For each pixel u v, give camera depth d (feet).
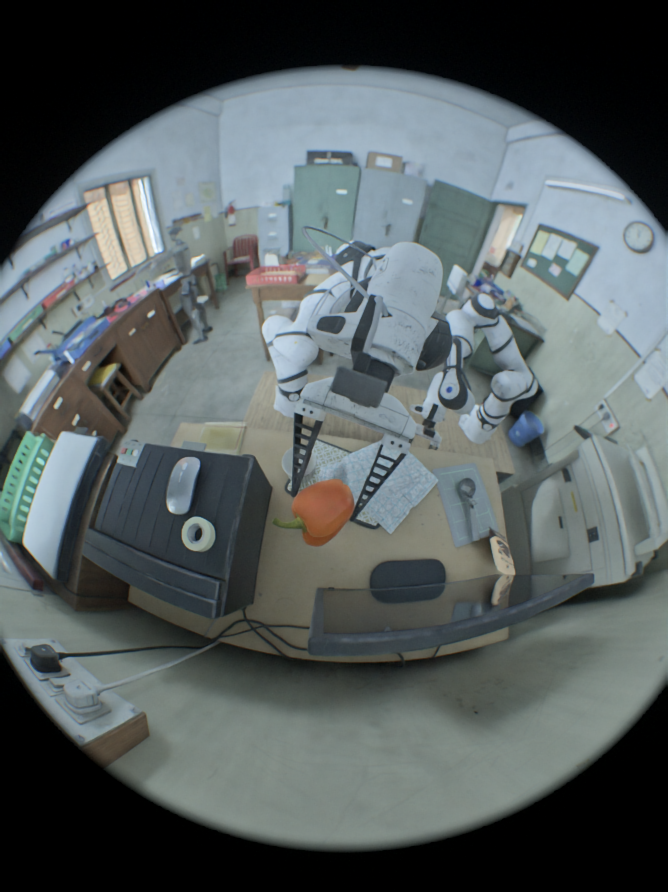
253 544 1.391
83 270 1.908
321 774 0.273
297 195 5.523
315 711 0.738
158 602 1.245
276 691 0.892
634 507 1.374
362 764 0.338
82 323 2.440
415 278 0.609
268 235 7.112
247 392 5.517
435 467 2.118
